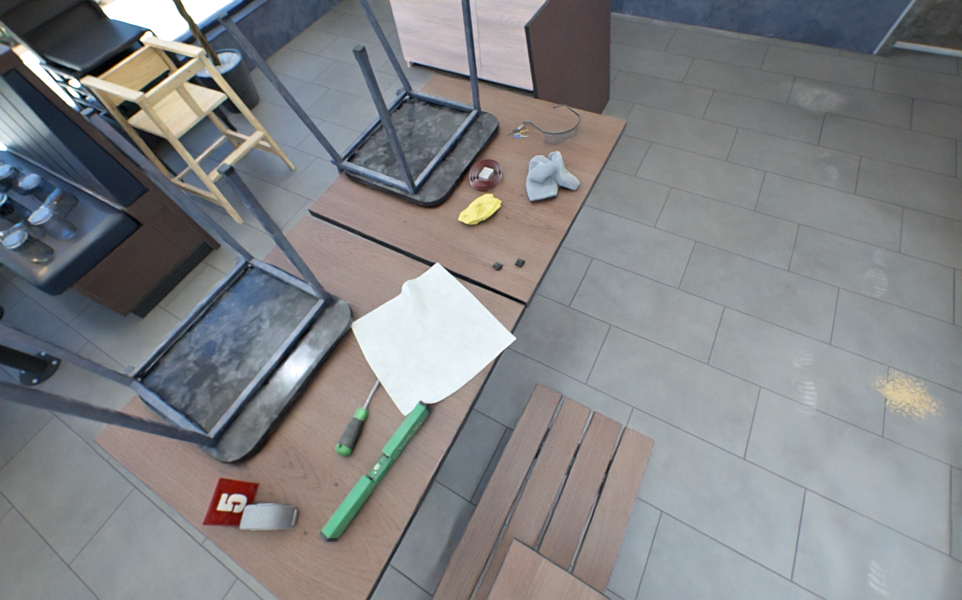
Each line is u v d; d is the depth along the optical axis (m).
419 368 0.940
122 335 1.985
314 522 0.795
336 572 0.748
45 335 2.029
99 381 1.867
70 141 1.519
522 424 1.156
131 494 1.596
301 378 0.925
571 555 0.988
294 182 2.431
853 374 1.570
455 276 1.092
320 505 0.810
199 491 0.847
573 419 1.150
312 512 0.805
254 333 1.000
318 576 0.747
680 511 1.394
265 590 1.391
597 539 1.000
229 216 2.336
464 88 1.480
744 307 1.753
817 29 2.562
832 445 1.453
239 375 0.944
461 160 1.243
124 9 3.922
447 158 1.253
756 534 1.341
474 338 0.966
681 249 1.933
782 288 1.781
